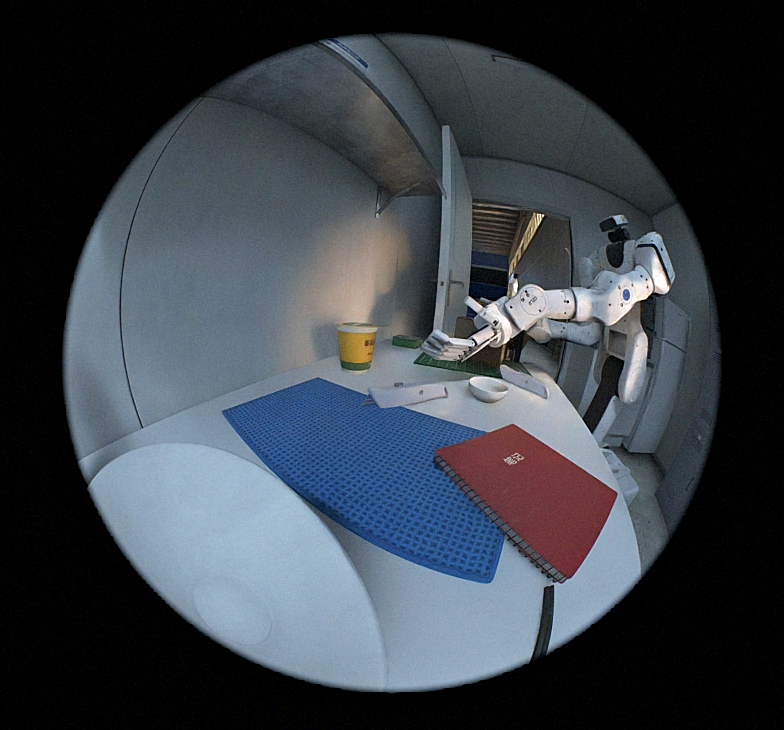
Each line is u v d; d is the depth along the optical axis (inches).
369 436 10.66
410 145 14.05
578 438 10.11
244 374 14.46
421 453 9.63
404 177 21.52
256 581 2.35
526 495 6.08
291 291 17.36
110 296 2.96
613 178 22.77
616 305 11.68
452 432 11.44
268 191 11.36
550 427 11.81
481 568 3.83
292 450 8.76
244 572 2.46
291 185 13.00
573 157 28.93
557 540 3.68
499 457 8.51
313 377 17.83
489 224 622.07
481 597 2.84
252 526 3.12
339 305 24.16
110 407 3.51
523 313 16.99
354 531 5.33
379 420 12.25
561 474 6.78
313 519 2.81
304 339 20.23
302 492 6.56
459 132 43.13
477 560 4.16
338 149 14.64
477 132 40.28
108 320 3.18
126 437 4.38
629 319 15.27
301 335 19.75
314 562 2.34
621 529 2.66
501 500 6.06
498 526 5.27
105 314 2.84
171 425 7.54
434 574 3.93
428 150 37.31
